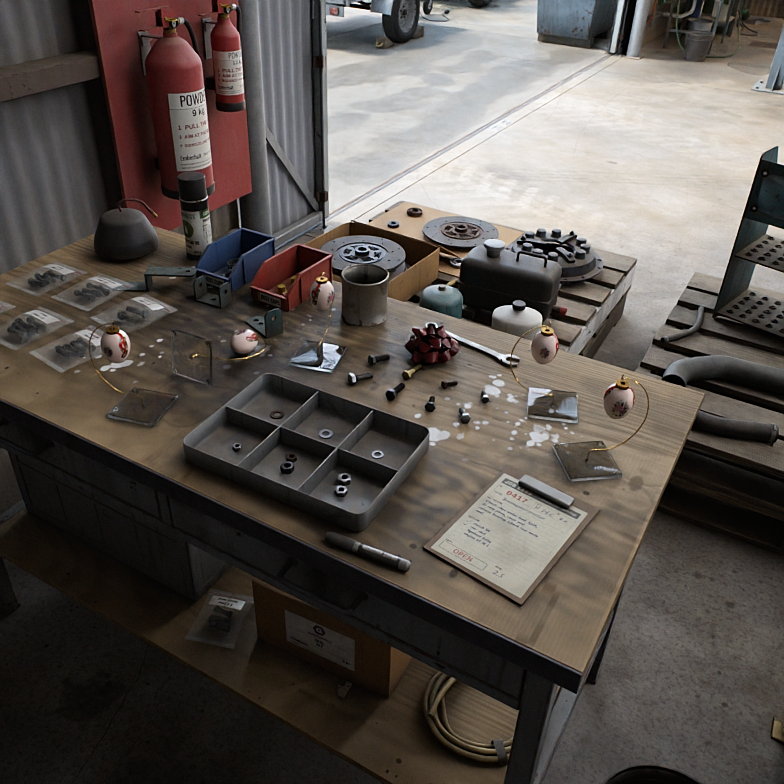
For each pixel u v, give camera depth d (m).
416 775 1.434
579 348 2.856
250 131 3.100
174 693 1.867
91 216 2.682
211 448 1.293
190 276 1.720
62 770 1.704
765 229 2.883
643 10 7.680
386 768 1.443
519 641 1.000
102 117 2.605
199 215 1.814
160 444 1.303
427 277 3.002
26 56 2.306
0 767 1.705
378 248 2.999
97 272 1.812
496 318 2.496
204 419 1.363
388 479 1.230
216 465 1.228
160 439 1.314
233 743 1.768
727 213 4.523
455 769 1.445
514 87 6.797
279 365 1.511
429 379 1.489
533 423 1.384
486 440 1.340
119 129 2.519
